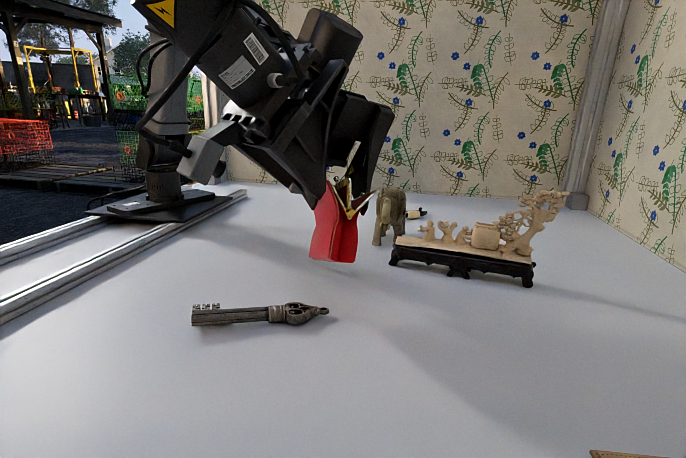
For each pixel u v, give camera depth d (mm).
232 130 343
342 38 476
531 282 553
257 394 341
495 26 972
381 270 597
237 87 331
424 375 371
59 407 324
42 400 331
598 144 955
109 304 480
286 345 409
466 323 460
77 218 3337
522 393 353
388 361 389
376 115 470
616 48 909
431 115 1055
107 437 297
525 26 961
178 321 447
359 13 1016
